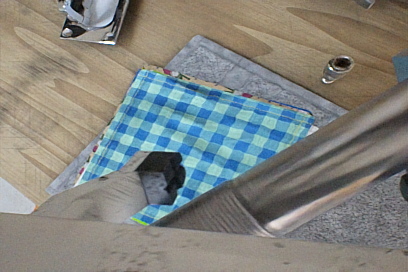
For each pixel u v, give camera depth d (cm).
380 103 8.4
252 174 9.0
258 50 27.5
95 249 5.3
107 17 30.9
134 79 29.1
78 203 7.8
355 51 25.8
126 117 28.4
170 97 27.7
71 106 30.7
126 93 28.9
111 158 28.1
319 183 8.0
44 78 31.8
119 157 28.0
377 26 25.7
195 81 27.7
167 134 27.3
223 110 26.6
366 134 8.0
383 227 23.4
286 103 26.0
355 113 8.7
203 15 29.1
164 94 27.9
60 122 30.8
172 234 5.6
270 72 26.6
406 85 8.4
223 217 8.4
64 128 30.6
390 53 25.2
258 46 27.6
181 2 29.7
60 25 32.2
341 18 26.4
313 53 26.5
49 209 7.7
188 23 29.3
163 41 29.6
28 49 32.7
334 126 8.7
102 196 8.6
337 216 24.1
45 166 30.5
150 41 29.8
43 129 31.1
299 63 26.6
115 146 28.2
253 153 25.6
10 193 131.7
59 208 7.6
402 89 8.4
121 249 5.2
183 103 27.4
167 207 26.5
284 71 26.8
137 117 28.1
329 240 24.0
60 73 31.5
